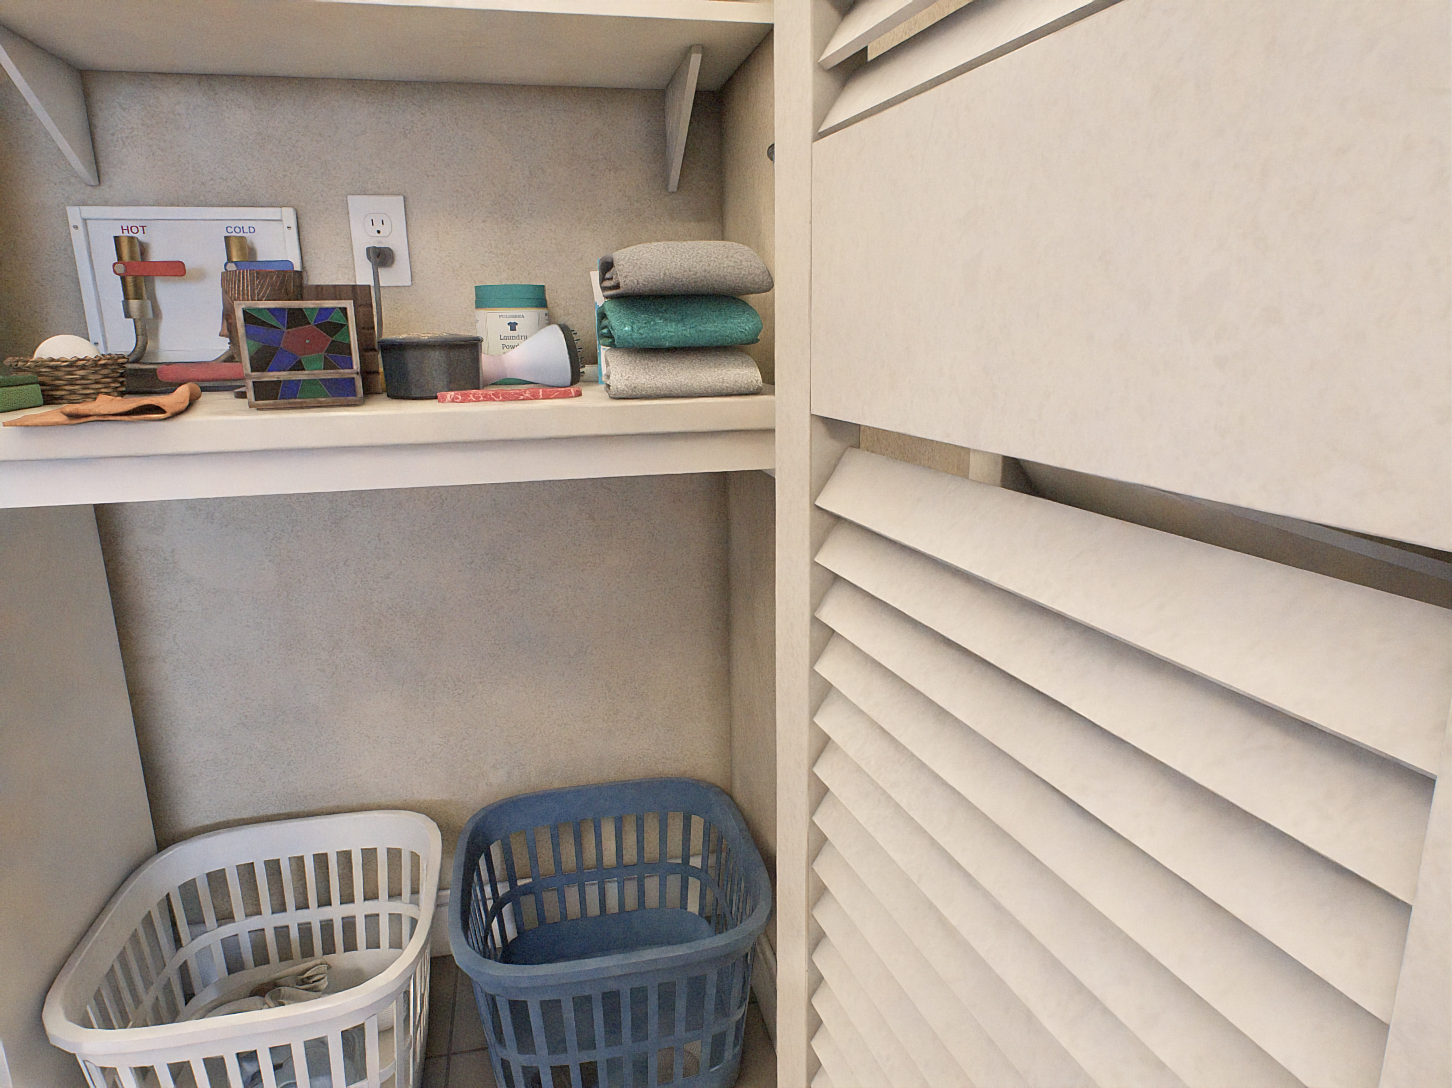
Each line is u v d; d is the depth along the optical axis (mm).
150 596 1262
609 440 906
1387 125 172
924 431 339
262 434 820
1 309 1147
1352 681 198
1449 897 173
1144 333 233
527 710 1415
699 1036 1111
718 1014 1324
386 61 1093
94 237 1147
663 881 1453
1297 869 219
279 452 845
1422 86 165
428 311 1252
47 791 1034
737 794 1472
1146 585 256
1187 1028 253
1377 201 175
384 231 1212
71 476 813
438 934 1453
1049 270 265
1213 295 212
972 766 345
